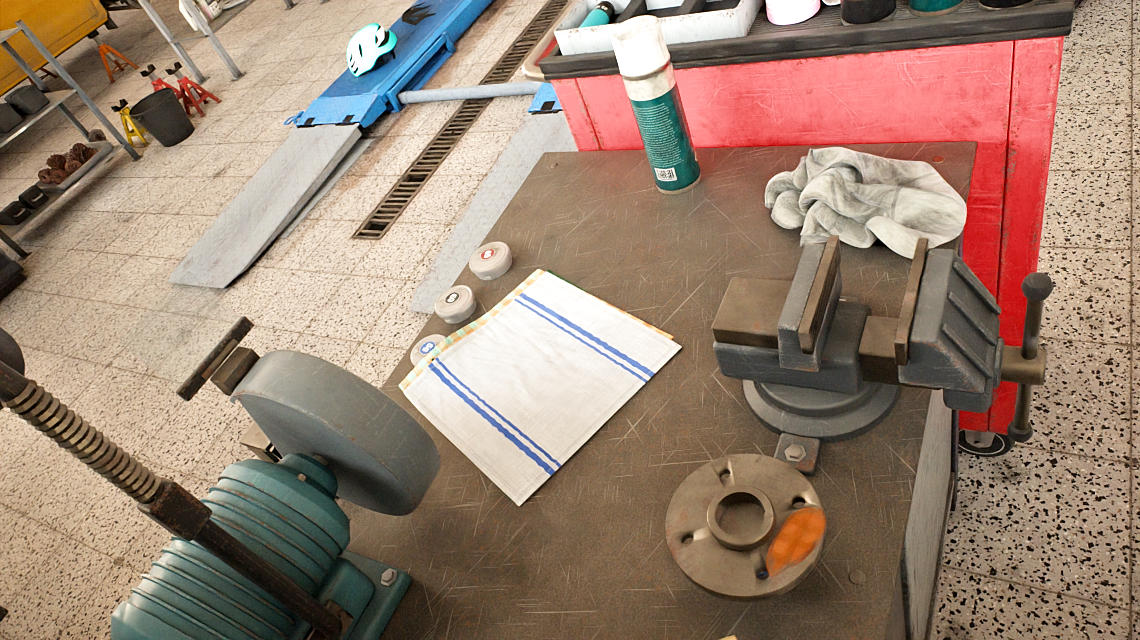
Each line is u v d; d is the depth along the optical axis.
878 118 1.027
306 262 3.035
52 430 0.455
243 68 5.112
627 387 0.861
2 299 3.808
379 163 3.424
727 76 1.077
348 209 3.223
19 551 2.398
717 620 0.651
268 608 0.635
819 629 0.618
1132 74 2.172
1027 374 0.635
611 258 1.035
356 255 2.941
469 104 3.555
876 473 0.693
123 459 0.492
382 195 3.205
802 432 0.732
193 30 4.980
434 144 3.388
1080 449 1.497
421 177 3.345
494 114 3.370
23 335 3.452
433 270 2.622
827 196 0.896
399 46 3.991
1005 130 0.965
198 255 3.322
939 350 0.601
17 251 4.068
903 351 0.608
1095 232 1.840
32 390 0.441
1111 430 1.502
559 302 1.002
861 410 0.719
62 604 2.169
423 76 3.940
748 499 0.658
